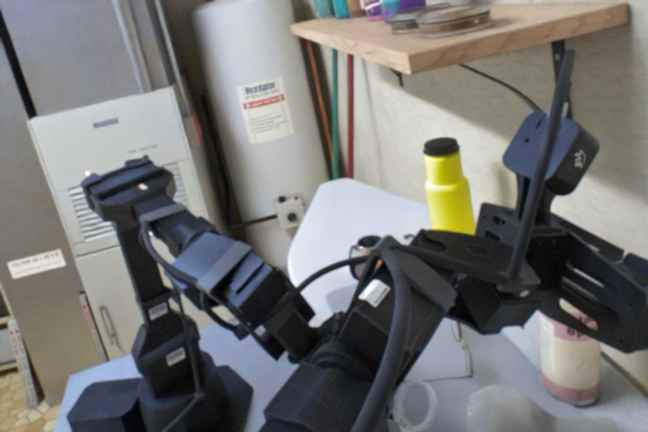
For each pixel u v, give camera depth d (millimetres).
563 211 720
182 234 539
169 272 496
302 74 2291
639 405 575
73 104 1888
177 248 526
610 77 564
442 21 538
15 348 2028
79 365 2068
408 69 493
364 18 1027
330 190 1369
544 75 686
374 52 598
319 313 861
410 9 694
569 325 345
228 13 2081
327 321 473
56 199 1890
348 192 1330
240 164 2281
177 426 762
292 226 2236
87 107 1852
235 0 2091
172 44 2368
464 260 315
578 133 323
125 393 843
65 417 895
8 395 2204
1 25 1812
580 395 583
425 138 1232
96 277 1957
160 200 622
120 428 802
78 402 846
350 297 879
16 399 2168
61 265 1973
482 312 328
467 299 342
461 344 718
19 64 1882
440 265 286
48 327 2016
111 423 801
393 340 182
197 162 2063
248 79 2145
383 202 1227
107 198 650
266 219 2237
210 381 796
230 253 478
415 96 1230
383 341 238
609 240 635
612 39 547
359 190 1328
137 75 1849
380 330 236
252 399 843
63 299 2002
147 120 1883
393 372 173
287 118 2217
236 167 2308
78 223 1920
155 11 2065
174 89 1911
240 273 457
